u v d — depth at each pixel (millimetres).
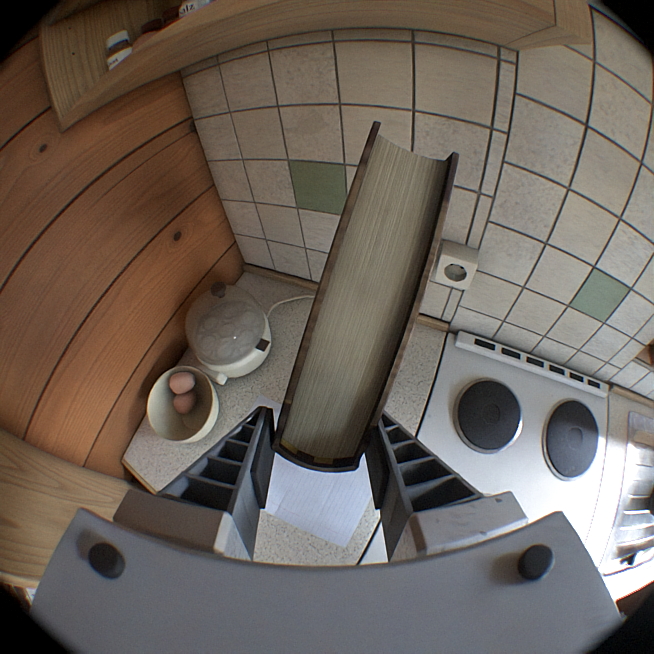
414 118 293
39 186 195
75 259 309
